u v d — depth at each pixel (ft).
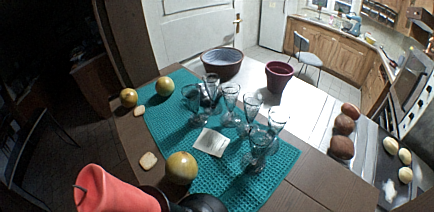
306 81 7.452
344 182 0.922
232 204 0.921
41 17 4.672
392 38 4.543
